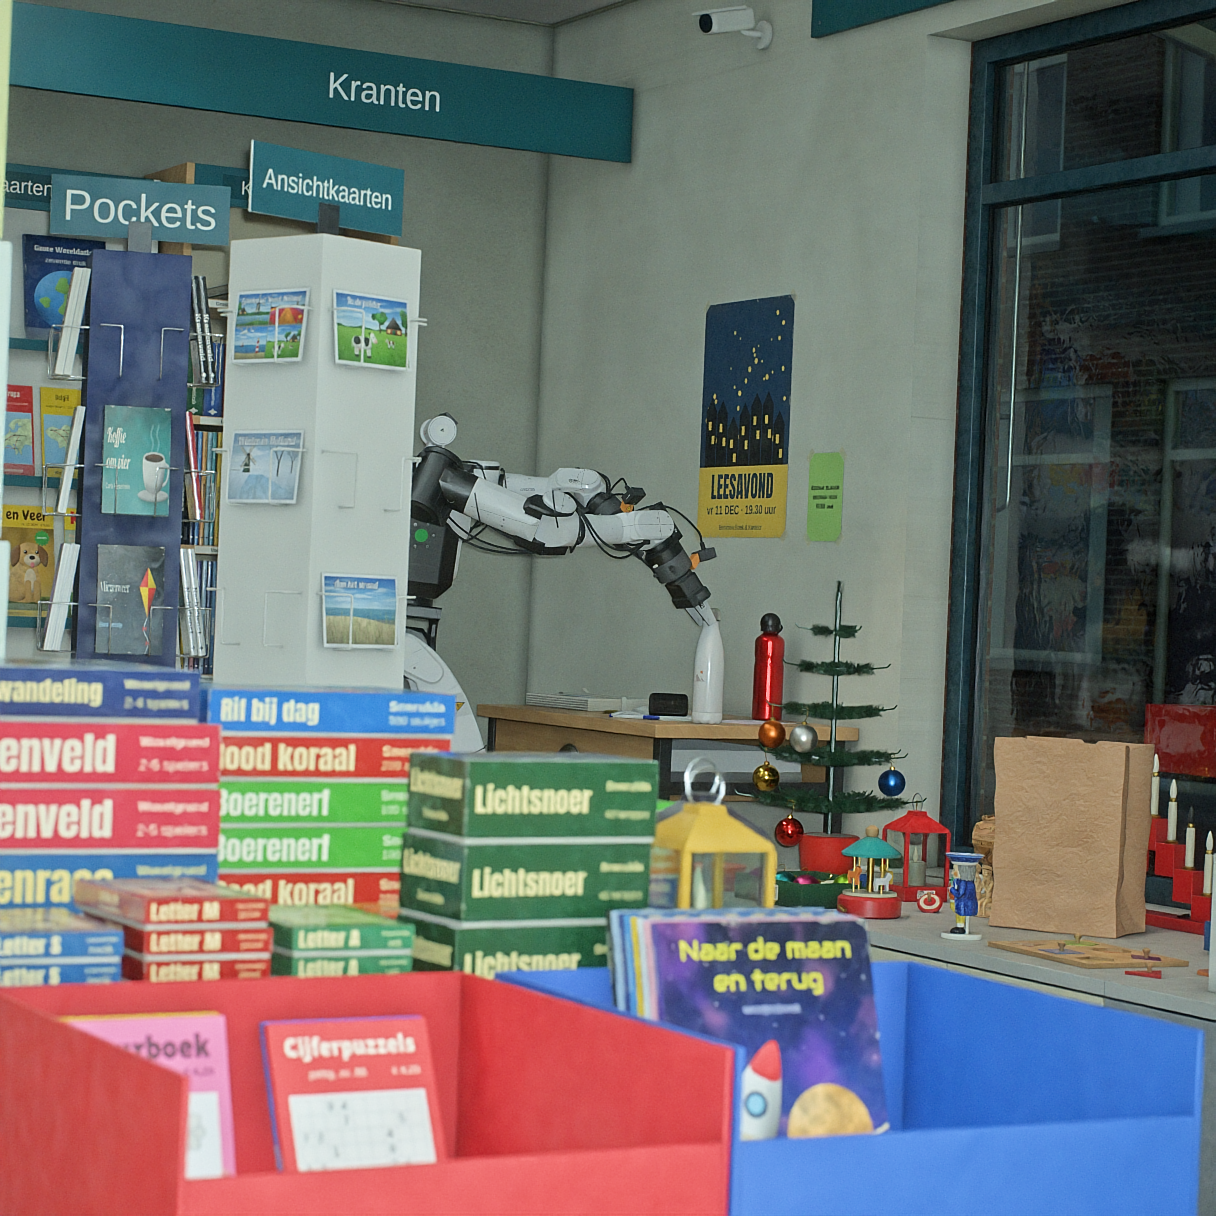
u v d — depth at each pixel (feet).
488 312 26.505
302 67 23.829
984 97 21.554
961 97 21.663
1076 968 15.770
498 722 23.488
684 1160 7.016
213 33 23.444
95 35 22.960
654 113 25.059
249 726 9.258
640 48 25.318
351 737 9.431
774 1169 7.137
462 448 26.406
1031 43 21.069
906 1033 9.000
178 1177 6.362
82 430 15.917
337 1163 7.874
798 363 22.888
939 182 21.582
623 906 8.722
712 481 23.975
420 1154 8.005
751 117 23.644
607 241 25.722
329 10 25.671
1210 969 15.002
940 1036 8.831
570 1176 6.856
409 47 26.059
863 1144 7.254
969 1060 8.687
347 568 13.413
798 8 23.073
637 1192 6.951
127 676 8.762
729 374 23.797
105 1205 6.748
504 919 8.497
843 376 22.316
